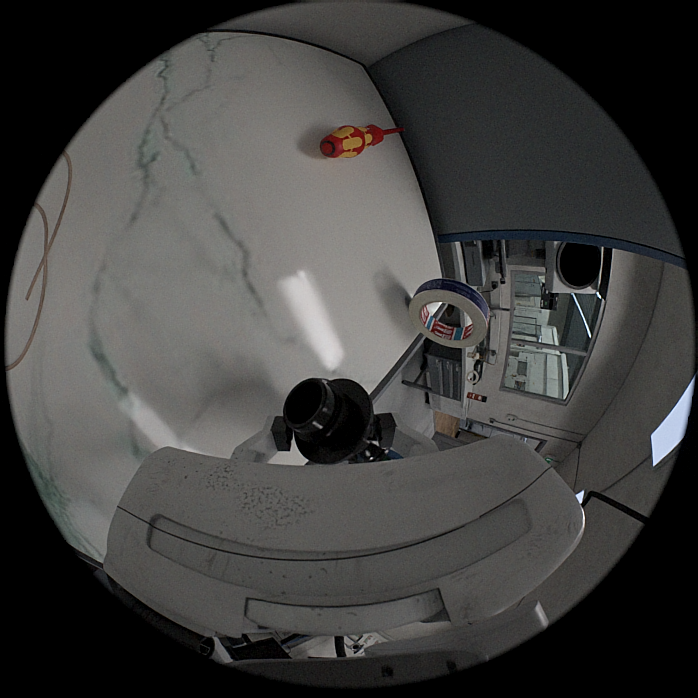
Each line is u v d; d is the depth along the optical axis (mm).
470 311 208
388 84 162
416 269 287
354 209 184
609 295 665
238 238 116
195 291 103
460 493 55
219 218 102
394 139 210
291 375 166
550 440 1750
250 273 128
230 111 70
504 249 916
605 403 937
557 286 734
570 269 627
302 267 157
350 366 216
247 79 57
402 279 262
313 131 127
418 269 291
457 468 67
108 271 56
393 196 226
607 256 390
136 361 79
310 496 58
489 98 99
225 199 101
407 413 2618
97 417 54
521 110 82
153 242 75
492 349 1852
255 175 109
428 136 221
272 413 157
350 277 196
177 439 100
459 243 1042
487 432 7783
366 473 69
